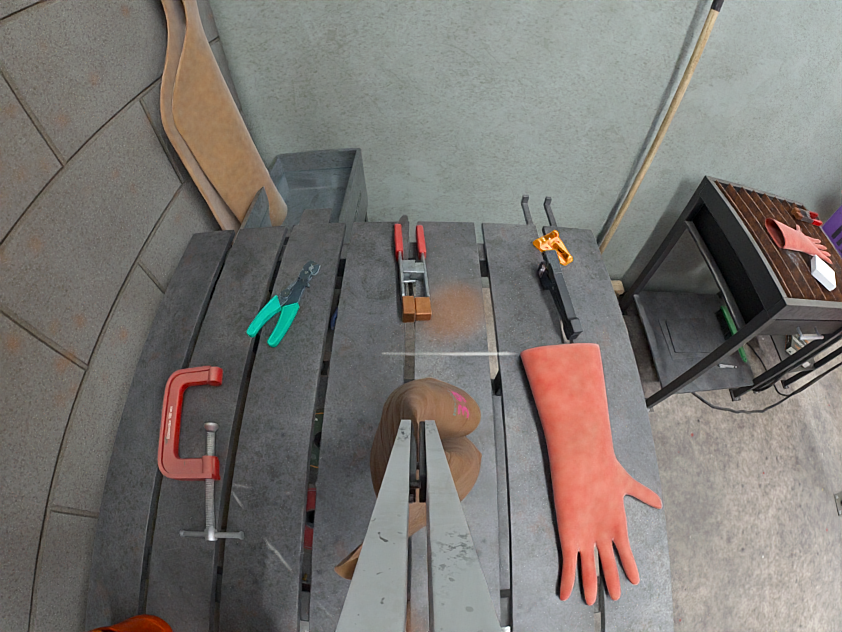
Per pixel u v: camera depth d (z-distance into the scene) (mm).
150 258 562
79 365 390
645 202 1108
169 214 608
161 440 387
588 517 348
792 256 681
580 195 1117
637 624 281
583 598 308
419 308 496
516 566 336
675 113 790
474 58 745
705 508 1026
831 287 606
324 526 363
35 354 308
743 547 910
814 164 785
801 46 481
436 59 752
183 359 476
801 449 1087
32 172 277
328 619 303
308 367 473
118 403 471
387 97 849
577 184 1078
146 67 445
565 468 370
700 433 1196
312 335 499
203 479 375
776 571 820
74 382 377
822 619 636
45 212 311
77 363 386
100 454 413
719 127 790
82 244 390
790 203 854
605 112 836
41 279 317
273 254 584
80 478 361
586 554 328
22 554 226
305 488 388
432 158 1027
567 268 564
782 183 900
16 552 219
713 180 855
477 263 567
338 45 712
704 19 533
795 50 498
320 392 1118
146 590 437
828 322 685
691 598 845
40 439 301
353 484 391
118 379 476
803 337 688
